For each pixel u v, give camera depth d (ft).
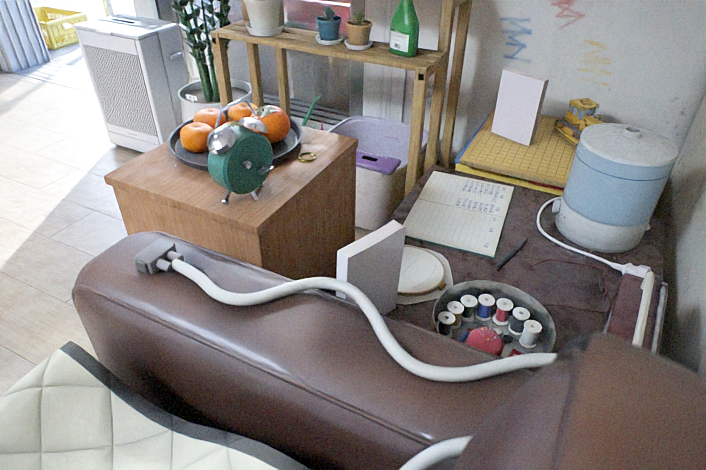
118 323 2.025
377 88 6.208
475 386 1.642
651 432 0.672
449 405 1.585
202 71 5.902
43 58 9.954
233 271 2.094
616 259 3.479
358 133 6.129
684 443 0.668
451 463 1.512
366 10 5.753
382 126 6.003
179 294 1.980
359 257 2.540
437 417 1.563
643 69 4.748
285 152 2.968
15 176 6.432
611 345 0.804
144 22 6.277
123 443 1.780
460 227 3.711
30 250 5.221
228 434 1.696
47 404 1.759
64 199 6.013
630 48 4.707
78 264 5.049
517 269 3.383
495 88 5.484
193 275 2.002
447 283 3.248
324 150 3.116
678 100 4.750
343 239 3.531
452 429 1.536
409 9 4.206
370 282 2.728
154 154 3.052
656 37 4.568
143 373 2.133
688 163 4.361
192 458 1.667
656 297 2.516
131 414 1.861
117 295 2.030
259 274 2.097
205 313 1.906
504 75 4.608
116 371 2.280
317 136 3.274
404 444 1.567
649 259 3.482
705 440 0.678
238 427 1.980
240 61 7.823
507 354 2.787
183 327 1.901
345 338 1.802
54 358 1.855
